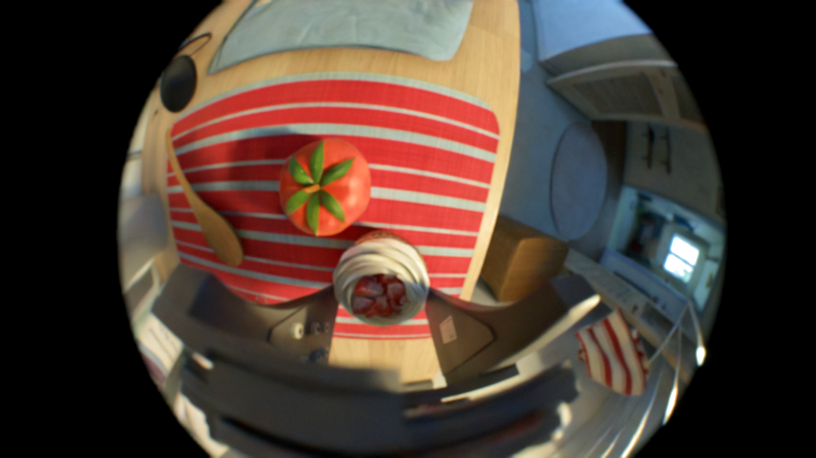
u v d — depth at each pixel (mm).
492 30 89
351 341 179
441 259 158
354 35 67
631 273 1314
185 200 74
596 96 674
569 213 1354
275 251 123
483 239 163
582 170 1223
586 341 329
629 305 467
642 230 2087
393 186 127
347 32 65
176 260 85
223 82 53
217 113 63
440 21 71
